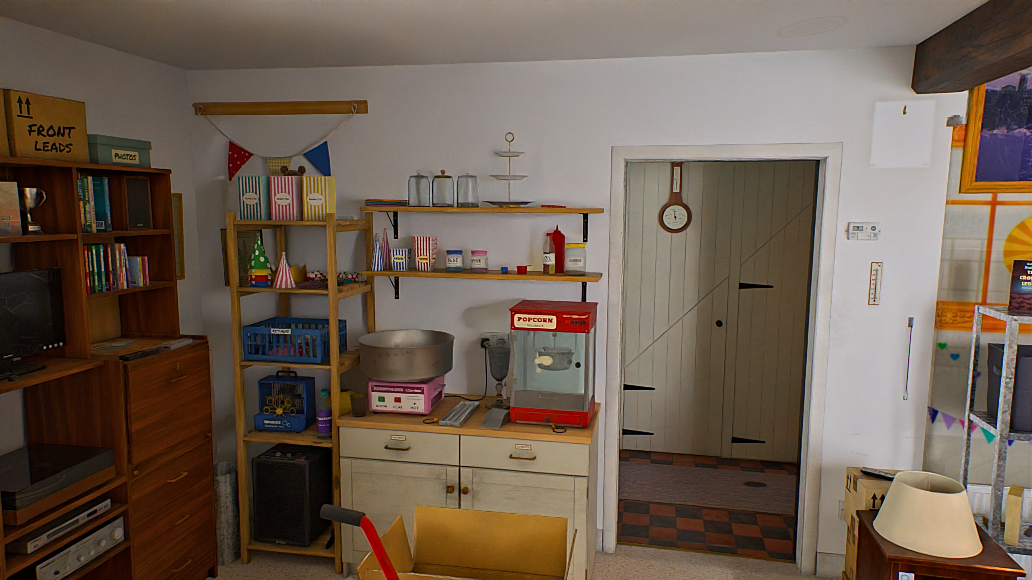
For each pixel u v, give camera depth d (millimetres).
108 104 3297
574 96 3437
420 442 3240
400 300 3754
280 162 3744
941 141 3154
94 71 3216
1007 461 3273
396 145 3646
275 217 3346
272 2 2490
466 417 3295
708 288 4942
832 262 3296
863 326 3316
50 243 2769
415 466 3256
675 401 5091
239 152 3782
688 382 5055
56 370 2624
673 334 5031
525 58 3391
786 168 4741
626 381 5143
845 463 3413
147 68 3535
